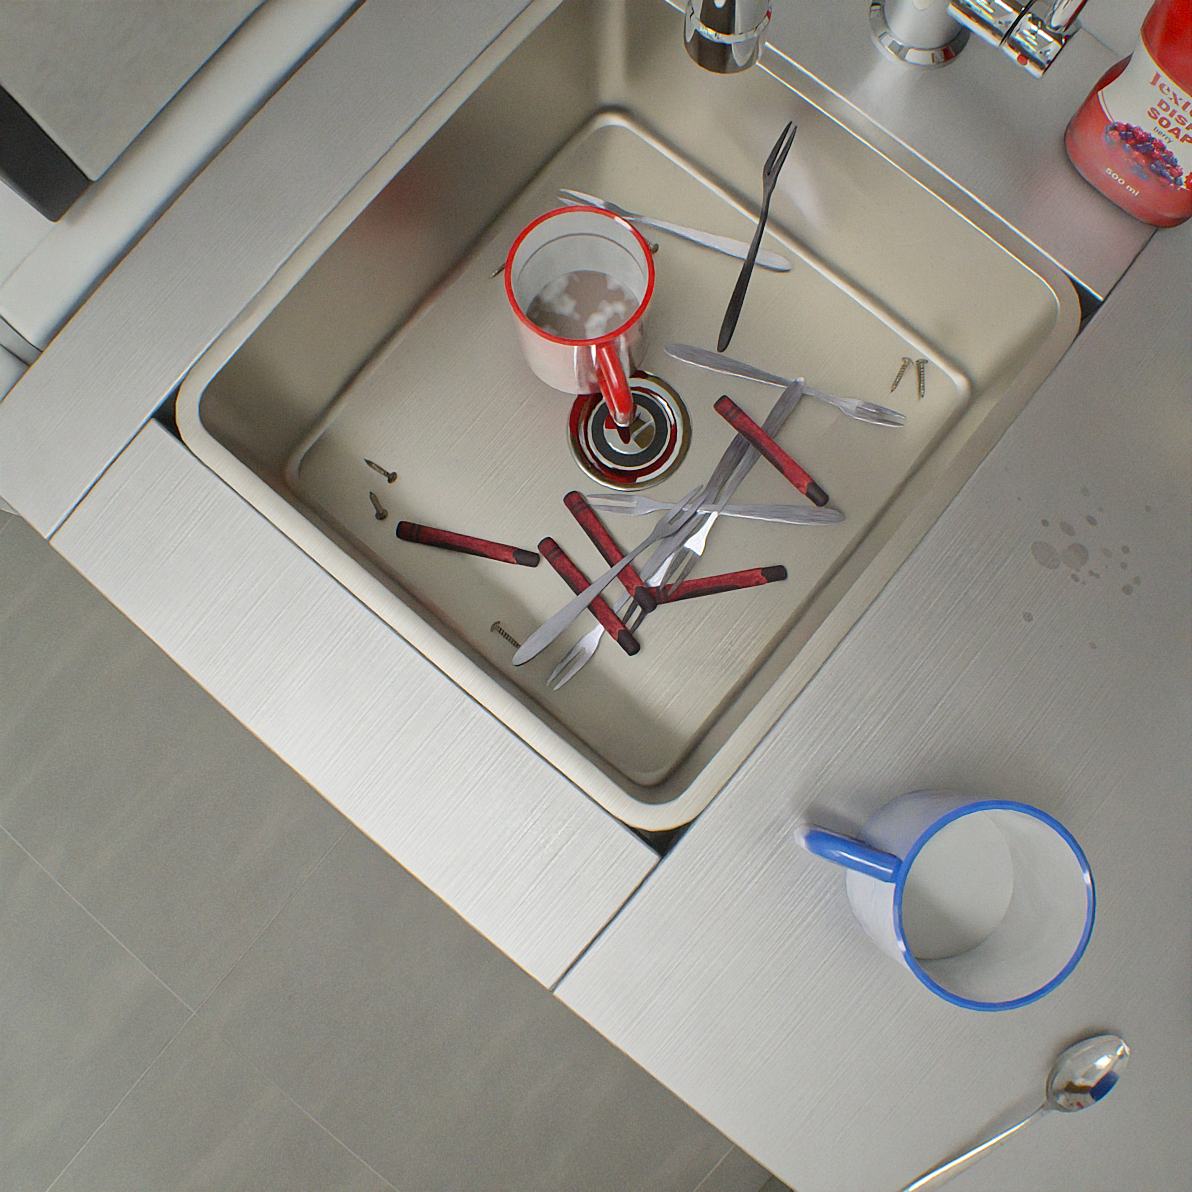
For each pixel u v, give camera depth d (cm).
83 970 134.7
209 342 54.0
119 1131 132.3
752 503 67.5
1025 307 56.7
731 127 62.6
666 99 65.0
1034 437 52.6
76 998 134.3
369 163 54.9
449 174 59.7
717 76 58.9
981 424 52.8
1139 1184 48.5
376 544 67.7
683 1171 130.7
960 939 49.6
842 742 51.2
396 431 68.5
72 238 56.9
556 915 50.6
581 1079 132.2
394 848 51.1
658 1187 130.5
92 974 134.7
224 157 55.1
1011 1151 48.9
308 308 57.2
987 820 50.2
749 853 50.7
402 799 51.3
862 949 50.1
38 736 138.2
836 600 54.0
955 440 59.0
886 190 56.9
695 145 67.5
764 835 50.8
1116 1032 49.4
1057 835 42.1
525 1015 133.2
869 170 56.4
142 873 136.0
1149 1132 48.8
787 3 55.5
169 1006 134.1
